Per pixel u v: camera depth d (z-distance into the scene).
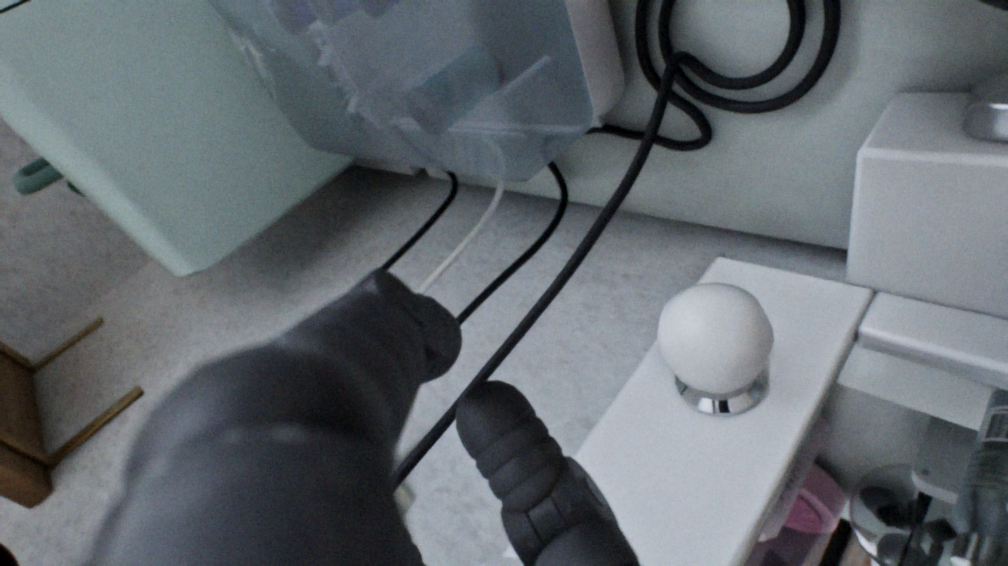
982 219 0.205
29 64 0.385
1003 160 0.187
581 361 0.363
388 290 0.070
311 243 0.660
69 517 0.439
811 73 0.251
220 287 0.662
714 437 0.232
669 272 0.396
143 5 0.422
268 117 0.511
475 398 0.097
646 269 0.407
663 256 0.411
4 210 0.688
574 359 0.367
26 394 0.604
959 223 0.211
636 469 0.234
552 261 0.457
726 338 0.206
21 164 0.688
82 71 0.407
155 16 0.430
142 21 0.424
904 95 0.233
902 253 0.236
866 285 0.260
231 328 0.575
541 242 0.415
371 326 0.055
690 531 0.207
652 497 0.222
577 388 0.348
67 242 0.742
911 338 0.232
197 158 0.477
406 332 0.062
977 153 0.193
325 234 0.665
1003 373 0.212
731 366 0.208
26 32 0.380
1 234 0.692
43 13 0.383
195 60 0.457
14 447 0.477
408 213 0.624
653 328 0.362
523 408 0.097
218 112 0.479
